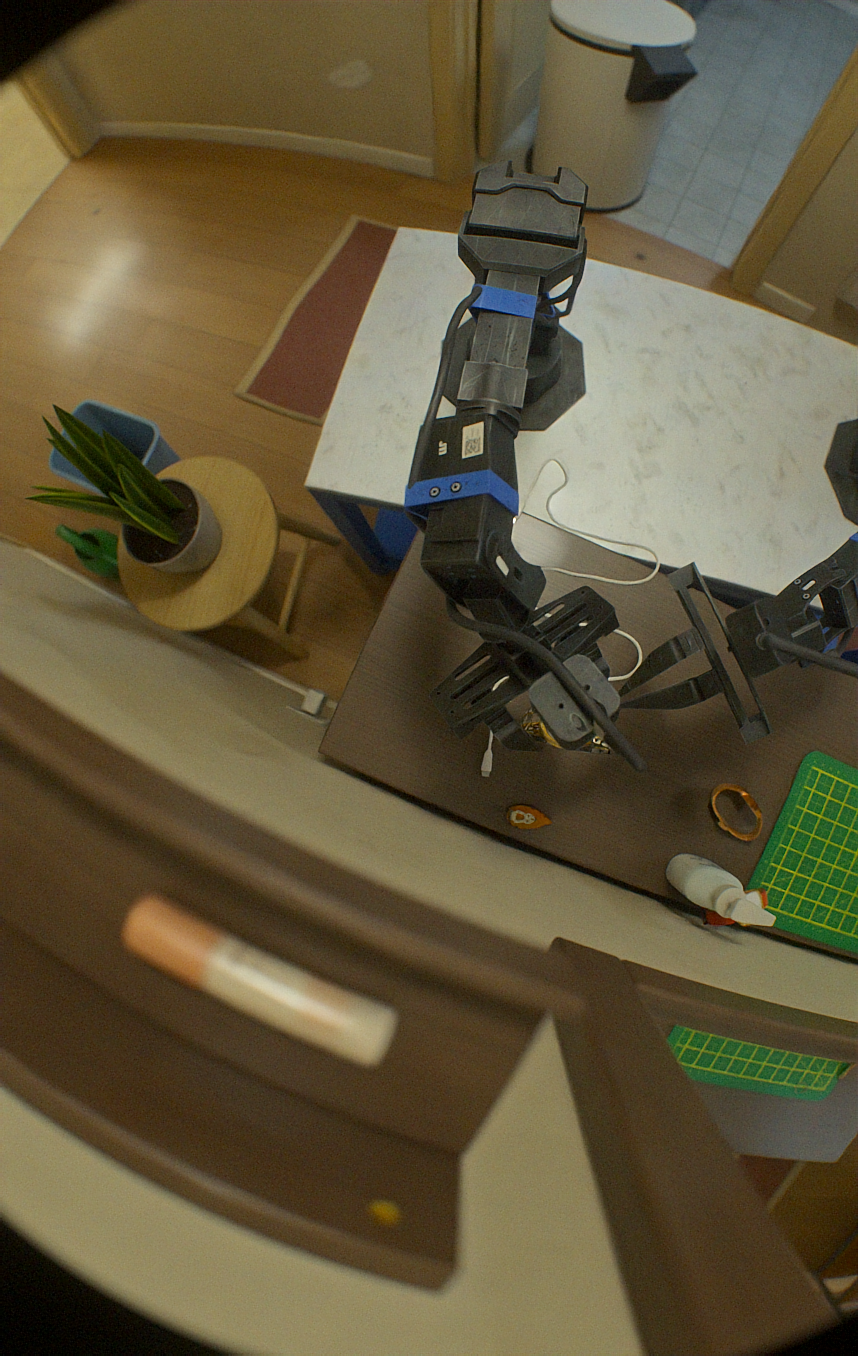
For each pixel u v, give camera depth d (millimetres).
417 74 1235
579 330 933
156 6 983
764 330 946
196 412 1588
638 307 940
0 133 1675
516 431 466
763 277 1572
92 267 1618
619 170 1480
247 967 140
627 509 913
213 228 1637
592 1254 130
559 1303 106
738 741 764
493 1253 123
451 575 459
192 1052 147
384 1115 150
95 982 150
